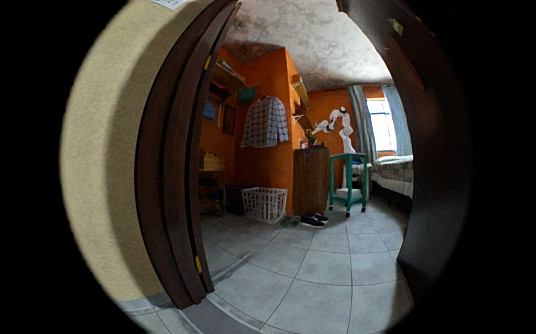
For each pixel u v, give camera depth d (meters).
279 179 1.638
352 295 0.247
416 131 0.320
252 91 1.895
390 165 1.279
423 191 0.259
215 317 0.186
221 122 1.841
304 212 1.461
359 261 0.474
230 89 1.995
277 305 0.292
